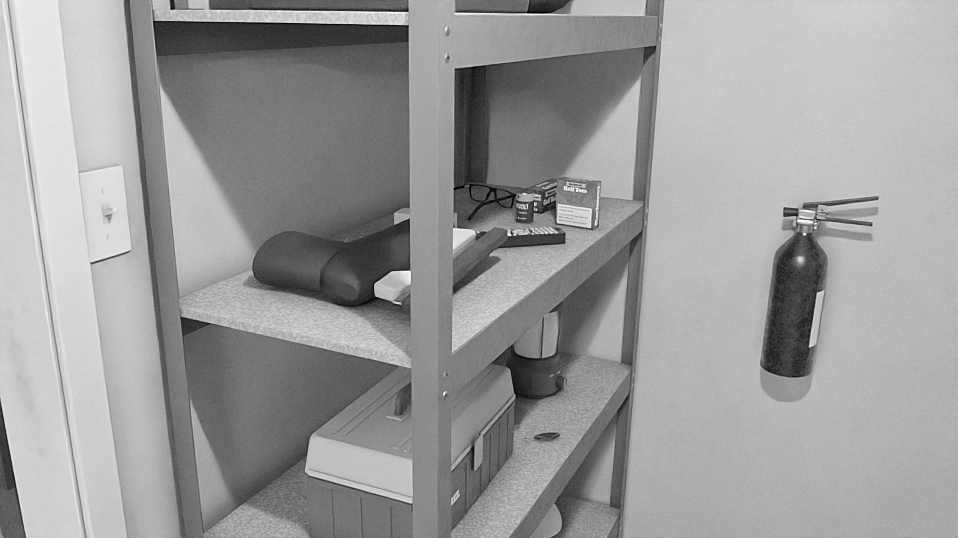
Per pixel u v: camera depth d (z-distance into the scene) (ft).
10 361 3.418
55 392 3.333
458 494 4.205
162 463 3.921
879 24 5.119
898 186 5.317
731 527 6.480
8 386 3.474
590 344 6.598
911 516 5.837
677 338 6.263
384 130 5.315
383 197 5.424
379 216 5.413
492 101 6.411
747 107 5.601
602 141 6.112
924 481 5.734
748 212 5.784
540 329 5.568
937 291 5.378
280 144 4.387
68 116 3.132
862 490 5.945
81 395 3.376
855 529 6.044
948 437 5.586
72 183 3.193
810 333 5.502
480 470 4.459
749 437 6.219
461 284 4.026
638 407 6.559
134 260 3.592
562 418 5.415
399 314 3.616
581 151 6.203
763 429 6.154
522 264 4.360
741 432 6.236
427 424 3.198
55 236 3.157
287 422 4.805
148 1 3.251
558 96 6.168
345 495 3.945
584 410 5.528
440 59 2.775
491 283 4.048
